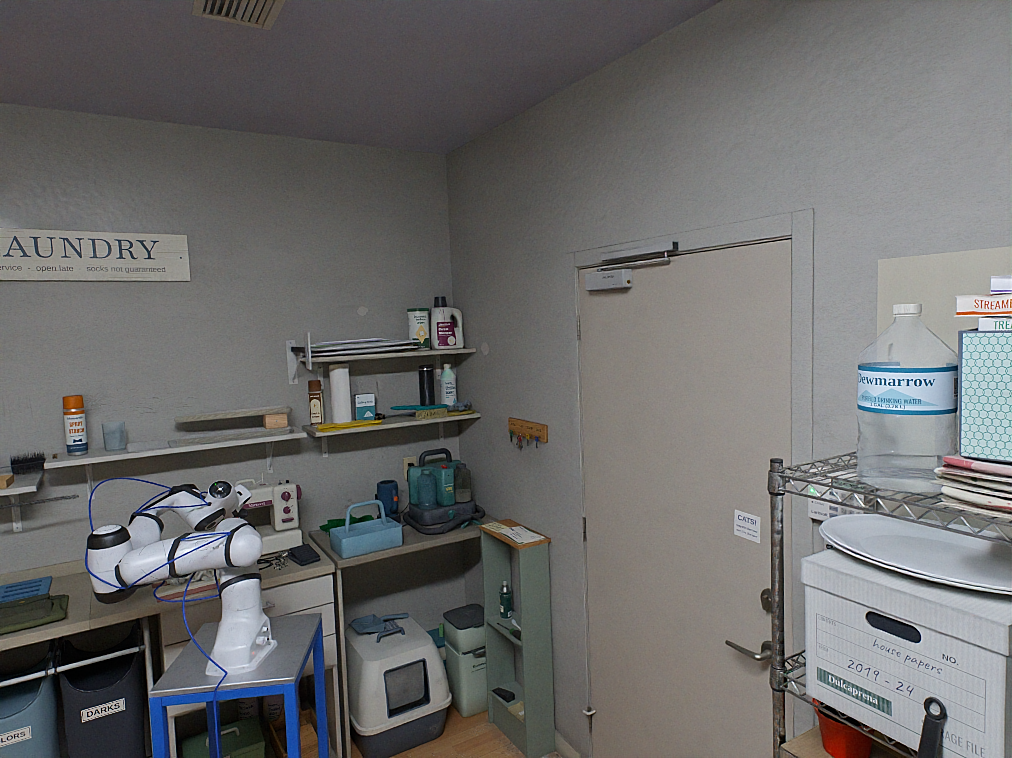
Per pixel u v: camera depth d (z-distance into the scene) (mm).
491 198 2966
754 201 1766
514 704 2899
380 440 3227
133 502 2695
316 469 3072
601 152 2289
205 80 2251
